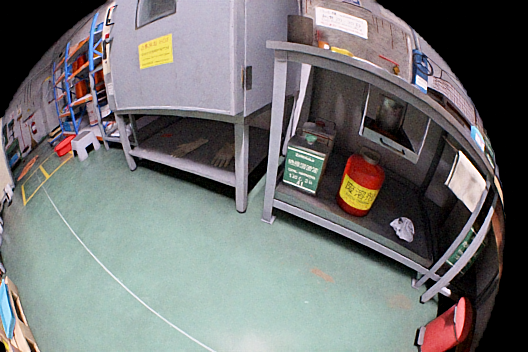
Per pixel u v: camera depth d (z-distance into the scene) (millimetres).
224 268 864
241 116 658
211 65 485
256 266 870
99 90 1278
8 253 807
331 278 826
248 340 675
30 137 2596
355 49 421
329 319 712
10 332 287
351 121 1029
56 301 685
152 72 574
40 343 490
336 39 428
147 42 459
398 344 586
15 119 1478
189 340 669
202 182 1217
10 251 825
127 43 471
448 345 332
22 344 322
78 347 567
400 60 327
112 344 618
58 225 1014
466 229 394
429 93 510
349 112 994
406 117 768
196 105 625
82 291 750
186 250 918
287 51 428
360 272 836
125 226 1006
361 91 846
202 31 388
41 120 2719
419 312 659
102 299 740
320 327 694
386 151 1016
